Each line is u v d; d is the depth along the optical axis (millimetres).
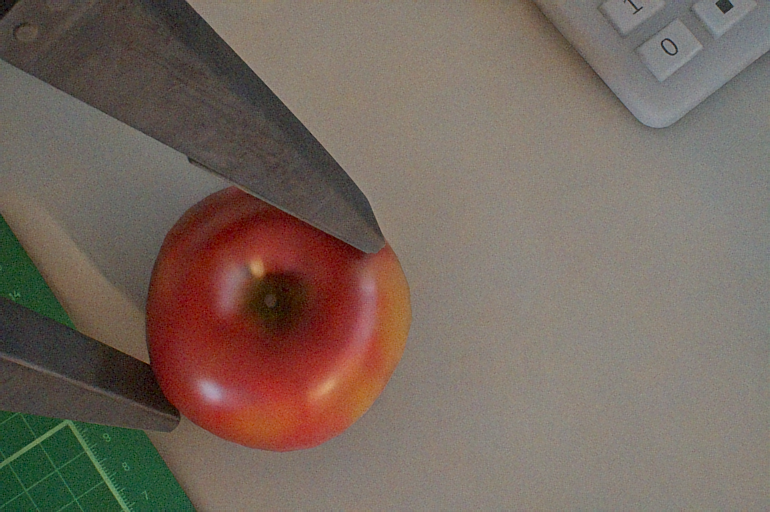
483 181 534
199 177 534
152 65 388
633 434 513
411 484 508
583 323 522
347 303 457
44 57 376
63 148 536
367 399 471
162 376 467
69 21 372
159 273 466
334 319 456
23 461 506
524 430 513
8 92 540
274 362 454
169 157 535
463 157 536
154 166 534
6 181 532
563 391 516
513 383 517
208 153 413
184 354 457
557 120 540
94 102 390
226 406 458
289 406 457
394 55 545
